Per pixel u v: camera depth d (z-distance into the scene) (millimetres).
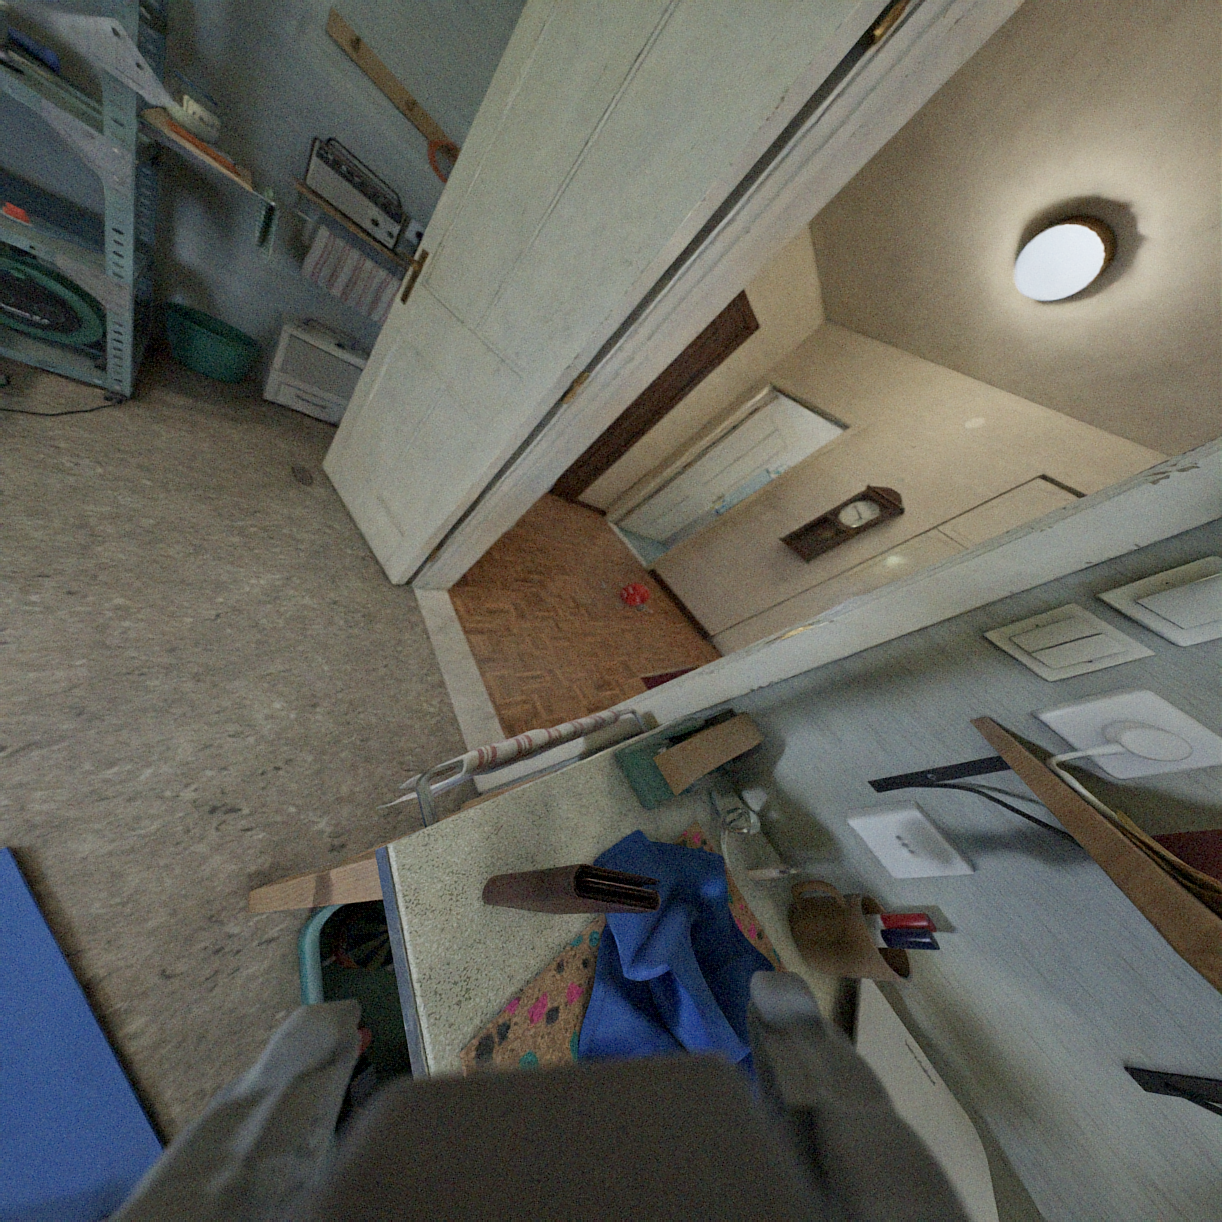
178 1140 57
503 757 381
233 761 687
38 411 944
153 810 587
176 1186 50
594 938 269
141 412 1140
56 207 988
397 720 931
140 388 1208
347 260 1303
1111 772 312
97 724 617
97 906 498
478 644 1305
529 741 413
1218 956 106
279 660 864
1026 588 365
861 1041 331
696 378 2554
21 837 501
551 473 1031
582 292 730
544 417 898
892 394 2234
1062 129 1001
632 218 664
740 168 573
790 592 2491
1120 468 1660
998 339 1690
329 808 723
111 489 914
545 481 1052
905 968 354
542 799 329
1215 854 236
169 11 929
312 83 1084
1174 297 1129
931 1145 300
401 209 1298
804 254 2050
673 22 595
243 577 957
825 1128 58
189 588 858
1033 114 1016
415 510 1144
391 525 1220
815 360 2535
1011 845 363
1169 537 322
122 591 774
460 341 944
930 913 394
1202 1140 286
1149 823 315
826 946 367
